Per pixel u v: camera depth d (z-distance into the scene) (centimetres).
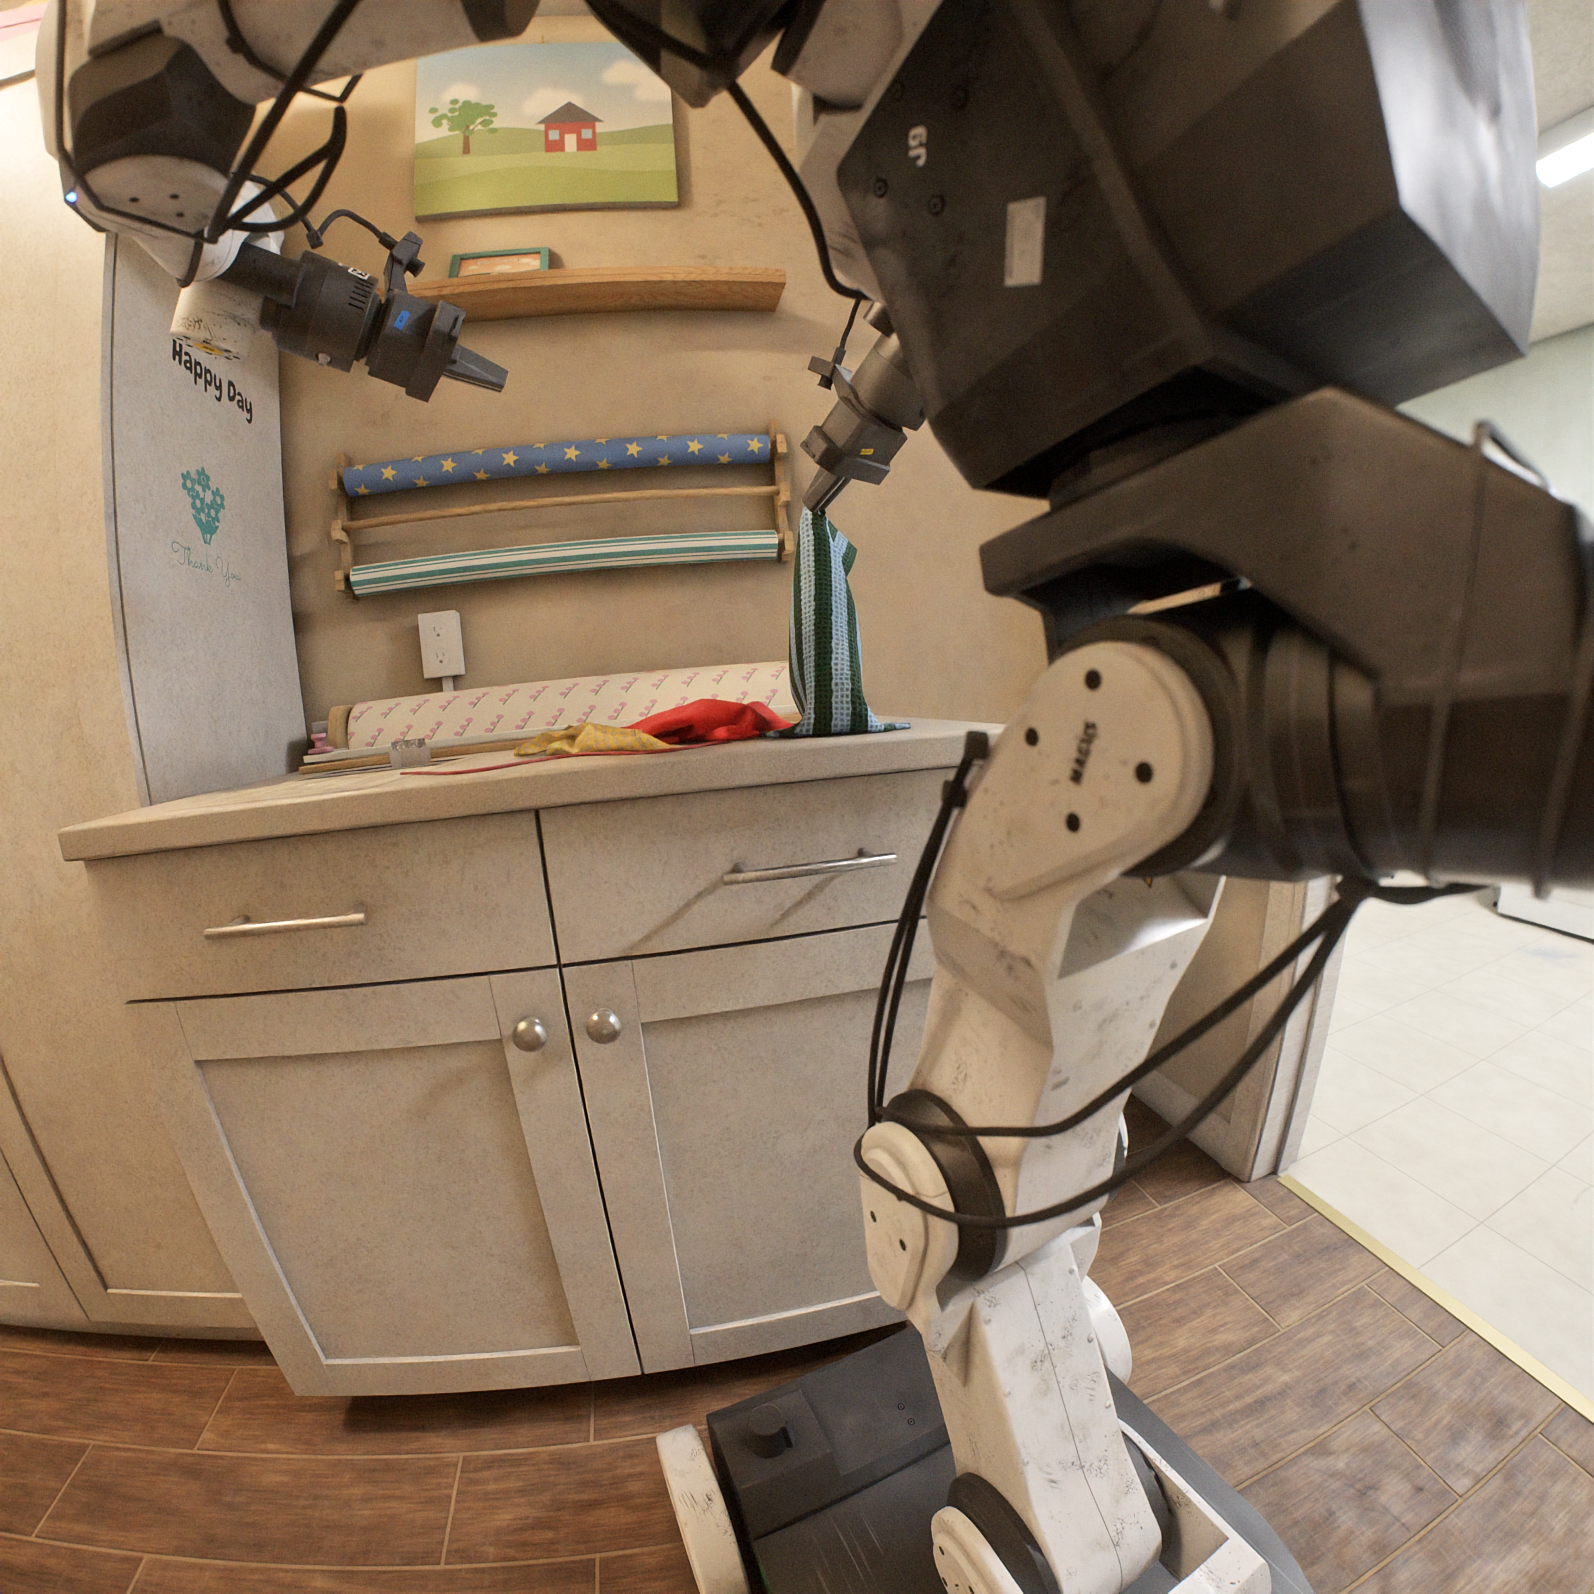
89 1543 46.9
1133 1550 33.2
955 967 38.9
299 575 104.1
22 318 50.9
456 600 110.0
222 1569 48.6
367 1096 61.7
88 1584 42.4
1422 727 14.3
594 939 61.9
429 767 72.1
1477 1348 57.2
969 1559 35.1
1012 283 20.5
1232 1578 28.4
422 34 18.5
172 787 69.8
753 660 120.6
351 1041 59.6
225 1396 71.7
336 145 22.6
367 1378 67.2
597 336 105.3
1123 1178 23.8
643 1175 67.4
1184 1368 70.3
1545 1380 48.8
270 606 95.9
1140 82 13.9
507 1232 67.0
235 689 85.3
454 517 107.3
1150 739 20.9
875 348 55.7
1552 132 80.1
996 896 30.4
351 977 58.6
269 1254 62.1
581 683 104.4
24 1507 48.2
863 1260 75.9
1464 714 13.1
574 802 57.0
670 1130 67.8
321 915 57.1
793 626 71.7
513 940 60.6
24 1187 67.9
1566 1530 33.5
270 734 94.9
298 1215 62.6
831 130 23.5
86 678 60.2
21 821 61.7
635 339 106.4
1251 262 14.4
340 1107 61.4
